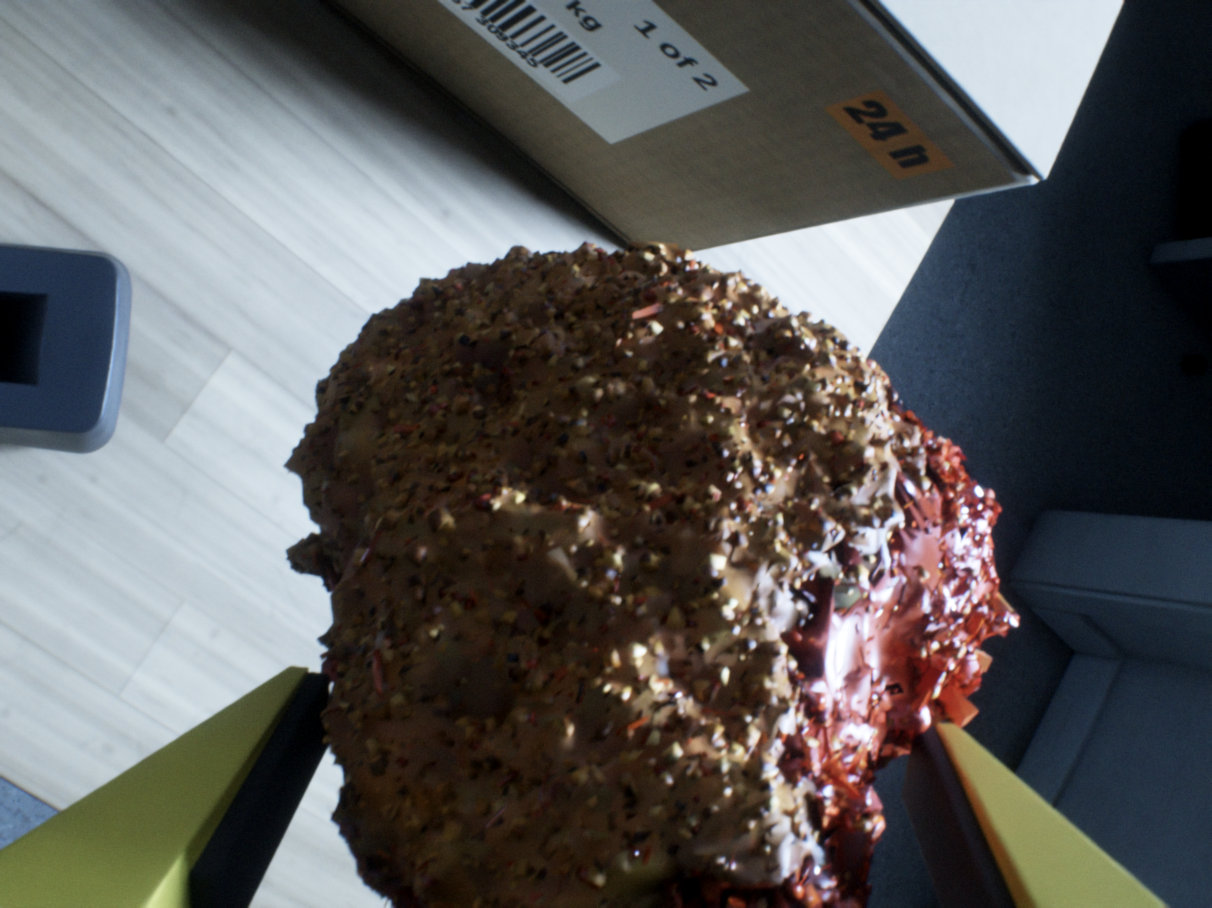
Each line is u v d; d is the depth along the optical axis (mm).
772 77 332
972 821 89
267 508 417
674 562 91
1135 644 1771
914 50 293
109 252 391
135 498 396
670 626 88
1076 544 1757
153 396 399
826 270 533
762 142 365
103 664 390
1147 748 1698
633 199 444
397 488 102
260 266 416
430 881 77
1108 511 1941
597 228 478
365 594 97
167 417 401
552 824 78
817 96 329
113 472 392
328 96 426
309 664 424
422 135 443
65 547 385
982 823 89
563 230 471
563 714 82
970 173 324
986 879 82
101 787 81
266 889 416
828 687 93
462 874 78
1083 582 1700
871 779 98
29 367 340
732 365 106
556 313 117
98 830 76
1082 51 317
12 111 375
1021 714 1846
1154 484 2002
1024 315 1840
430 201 445
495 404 109
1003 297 1817
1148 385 1992
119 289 331
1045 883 78
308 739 99
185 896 75
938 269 1751
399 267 440
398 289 440
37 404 327
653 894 77
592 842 77
